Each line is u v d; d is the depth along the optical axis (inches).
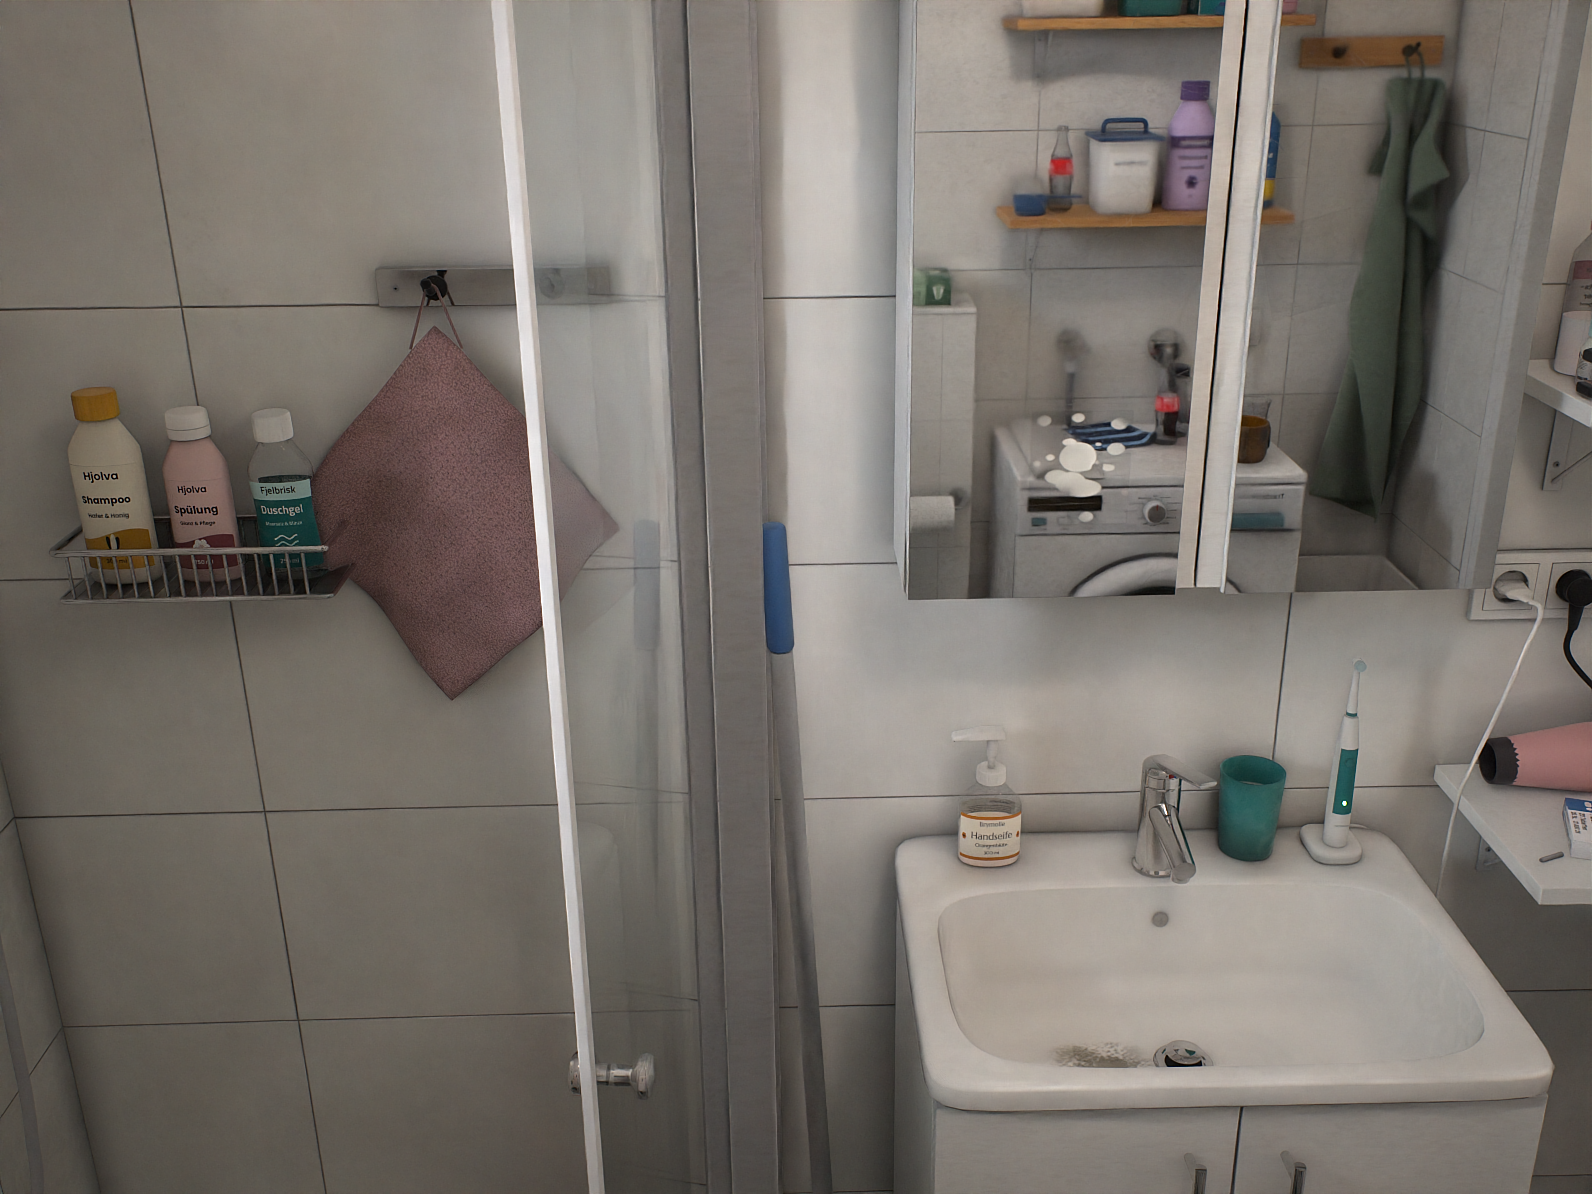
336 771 70.85
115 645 68.26
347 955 74.59
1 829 70.19
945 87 54.01
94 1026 75.84
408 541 65.44
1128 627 69.08
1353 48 53.86
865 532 67.10
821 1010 76.45
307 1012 75.76
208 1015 75.68
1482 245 56.52
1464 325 57.62
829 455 65.75
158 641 68.23
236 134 60.32
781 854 73.06
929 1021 59.66
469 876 73.10
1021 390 58.14
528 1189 80.20
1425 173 55.51
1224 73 54.81
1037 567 60.84
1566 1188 81.75
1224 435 59.81
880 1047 77.37
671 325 32.94
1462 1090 56.46
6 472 65.20
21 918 71.87
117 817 71.47
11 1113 70.70
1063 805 72.42
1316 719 71.03
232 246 61.92
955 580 60.96
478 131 60.48
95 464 62.11
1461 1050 61.16
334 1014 75.84
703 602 35.33
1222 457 60.14
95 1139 78.31
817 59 59.78
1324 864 69.85
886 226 62.22
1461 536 60.77
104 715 69.51
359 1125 78.40
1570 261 63.42
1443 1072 56.61
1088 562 60.81
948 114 54.35
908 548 60.55
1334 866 69.69
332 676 69.06
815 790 71.82
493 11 30.41
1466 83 54.39
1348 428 59.00
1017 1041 66.67
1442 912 66.20
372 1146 78.92
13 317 62.78
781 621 57.78
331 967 74.82
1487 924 75.45
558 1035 76.64
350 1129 78.48
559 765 36.67
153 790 70.99
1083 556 60.71
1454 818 69.71
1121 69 53.92
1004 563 60.74
